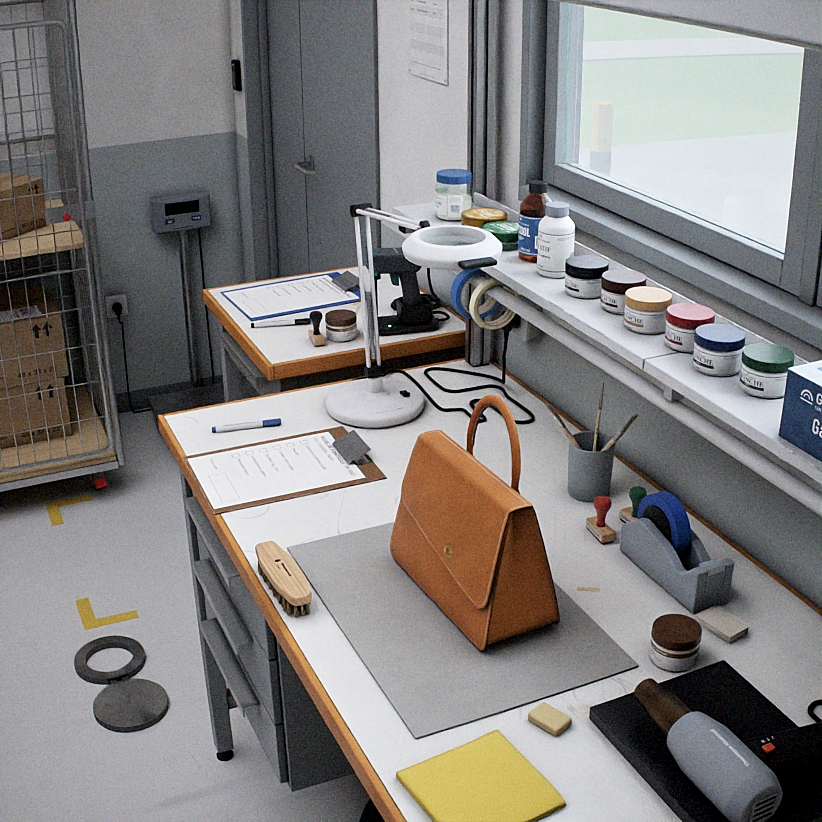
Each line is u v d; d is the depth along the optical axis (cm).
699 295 179.4
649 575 172.8
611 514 190.5
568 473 195.6
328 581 172.5
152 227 409.0
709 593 163.2
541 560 154.7
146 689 283.8
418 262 177.5
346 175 335.3
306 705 197.8
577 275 177.2
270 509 193.1
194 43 394.5
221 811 247.5
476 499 155.5
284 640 160.8
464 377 243.0
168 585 330.5
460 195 216.6
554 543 182.5
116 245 412.3
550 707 143.7
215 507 193.0
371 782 133.8
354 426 221.5
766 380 142.8
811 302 158.2
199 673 293.1
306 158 366.1
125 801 249.6
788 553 170.0
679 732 129.3
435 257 175.5
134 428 426.0
